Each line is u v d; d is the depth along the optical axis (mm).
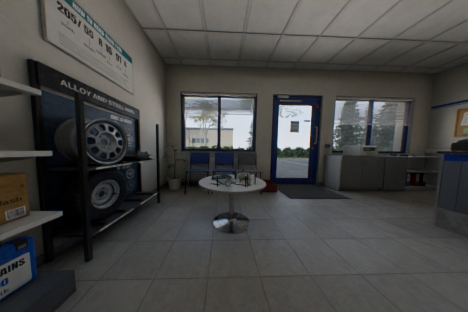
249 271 843
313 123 2957
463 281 795
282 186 2842
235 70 2761
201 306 652
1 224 550
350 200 2088
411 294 718
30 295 583
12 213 579
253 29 1895
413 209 1787
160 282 767
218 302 670
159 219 1454
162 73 2563
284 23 1800
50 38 895
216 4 1575
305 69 2810
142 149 1956
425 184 2717
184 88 2750
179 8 1625
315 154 2993
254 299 685
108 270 838
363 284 769
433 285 768
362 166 2535
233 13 1676
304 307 653
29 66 801
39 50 852
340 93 2872
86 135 938
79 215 928
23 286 615
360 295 710
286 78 2809
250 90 2800
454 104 2659
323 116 2894
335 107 2950
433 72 2860
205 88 2765
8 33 729
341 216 1571
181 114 2843
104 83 1319
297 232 1252
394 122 2986
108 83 1365
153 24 1837
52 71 885
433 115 2923
